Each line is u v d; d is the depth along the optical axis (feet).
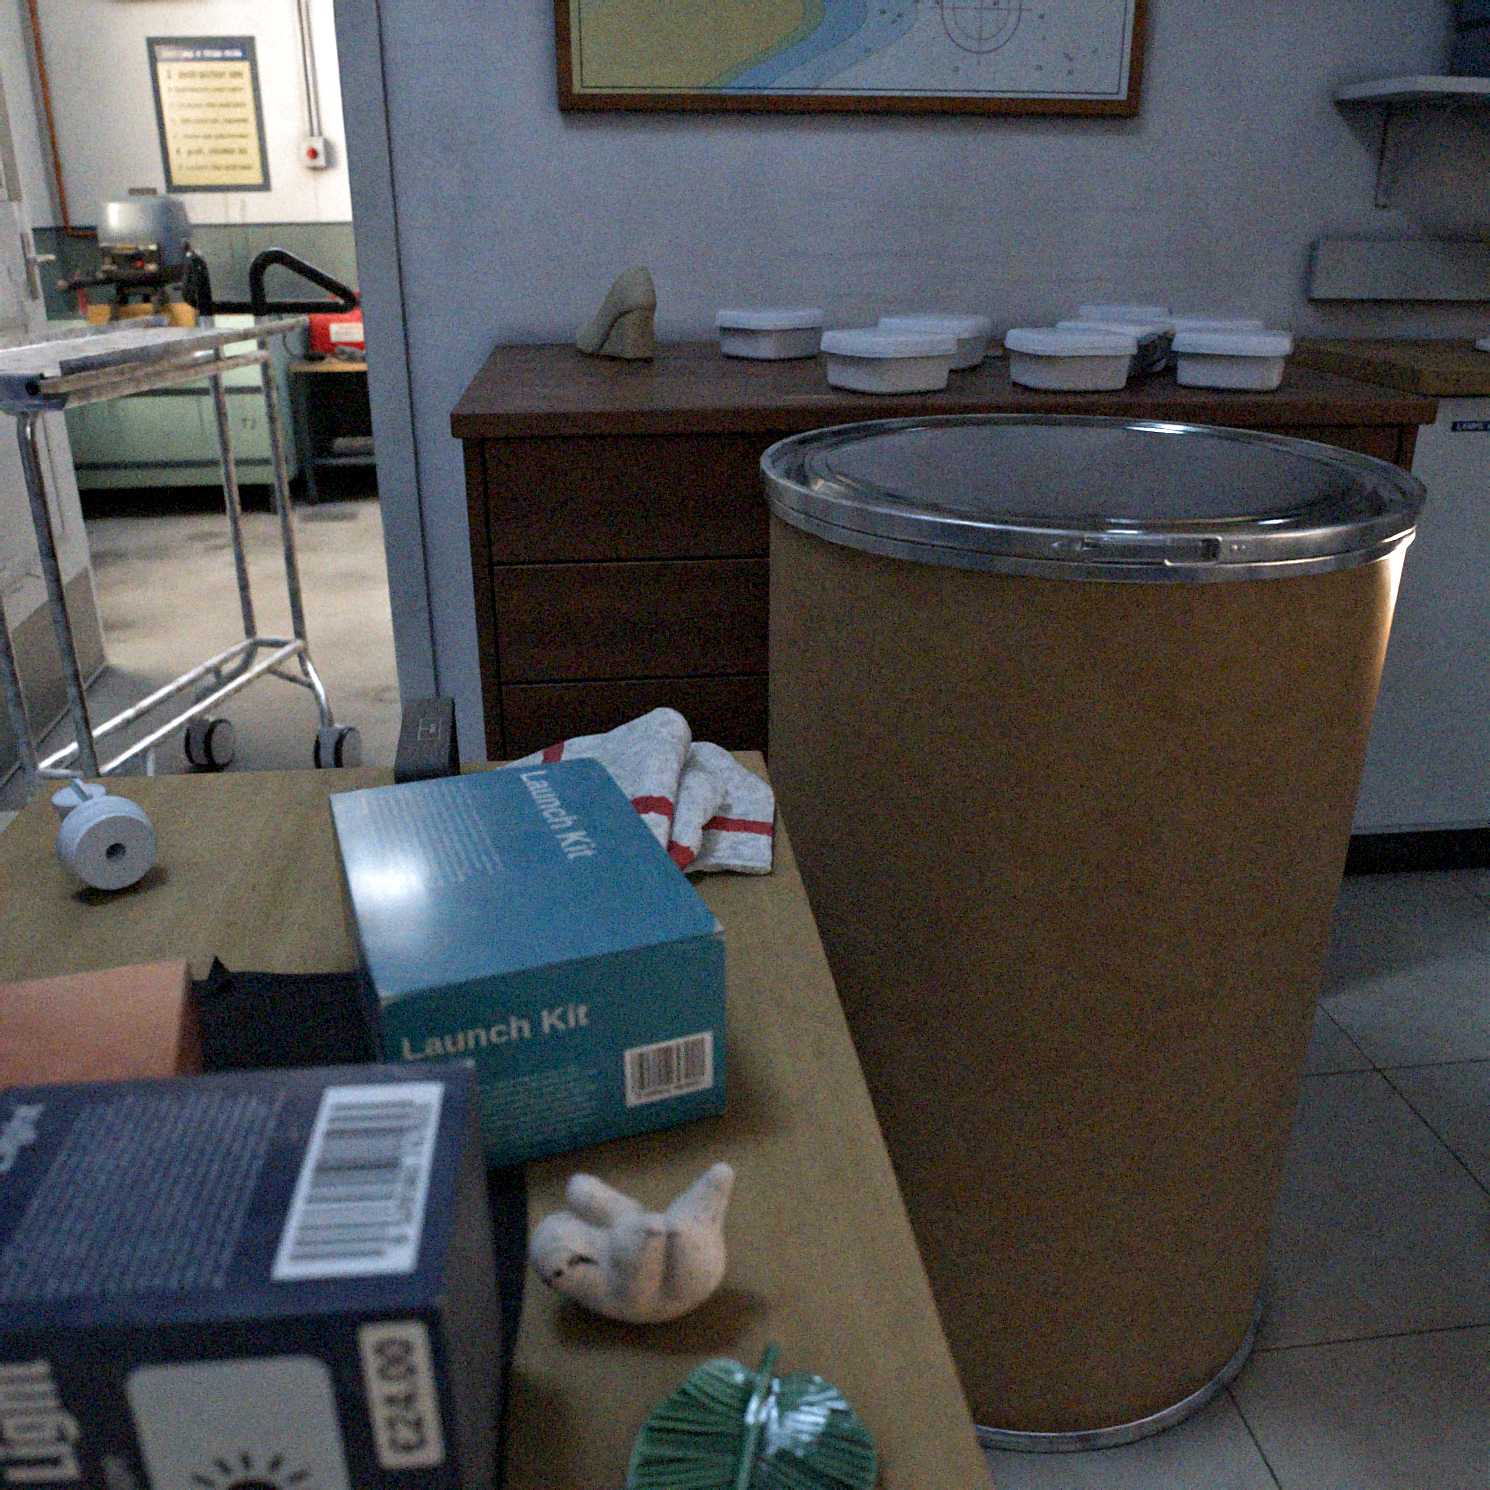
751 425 5.092
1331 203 7.556
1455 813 7.473
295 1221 1.324
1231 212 7.518
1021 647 3.218
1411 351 7.148
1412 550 6.827
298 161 17.551
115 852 2.977
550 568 5.285
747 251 7.323
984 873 3.472
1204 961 3.526
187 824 3.308
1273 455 4.041
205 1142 1.435
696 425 5.069
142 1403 1.237
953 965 3.612
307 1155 1.416
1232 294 7.696
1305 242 7.626
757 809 3.310
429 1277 1.258
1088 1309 3.956
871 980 3.801
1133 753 3.262
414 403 7.439
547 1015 2.047
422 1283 1.251
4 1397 1.219
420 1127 1.464
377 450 7.471
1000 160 7.281
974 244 7.438
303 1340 1.229
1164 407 5.237
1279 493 3.505
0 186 9.401
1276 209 7.537
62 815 3.055
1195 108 7.282
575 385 5.640
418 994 1.959
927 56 6.974
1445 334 7.921
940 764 3.425
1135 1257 3.897
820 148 7.160
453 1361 1.284
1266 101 7.306
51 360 6.544
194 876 3.051
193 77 17.013
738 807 3.315
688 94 6.923
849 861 3.736
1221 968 3.556
